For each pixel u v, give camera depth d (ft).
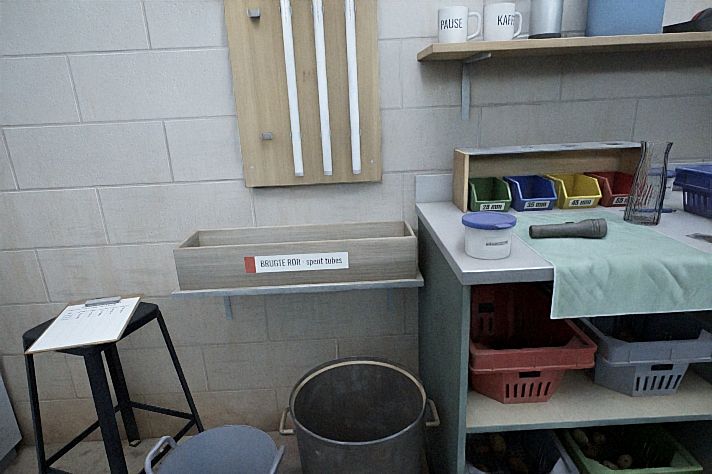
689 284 2.929
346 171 4.673
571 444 4.130
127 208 4.827
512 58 4.473
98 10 4.241
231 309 5.225
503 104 4.606
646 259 2.918
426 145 4.711
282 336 5.352
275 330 5.325
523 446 4.803
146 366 5.425
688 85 4.600
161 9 4.253
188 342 5.341
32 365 4.217
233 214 4.880
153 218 4.869
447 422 3.810
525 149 4.260
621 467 4.442
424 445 5.296
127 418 5.491
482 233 3.017
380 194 4.858
